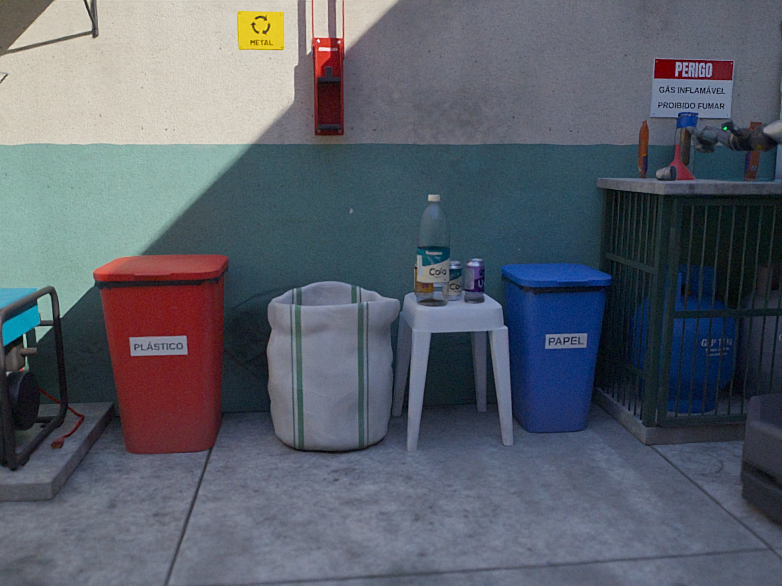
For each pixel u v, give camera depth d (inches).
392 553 65.42
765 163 103.52
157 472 82.27
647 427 89.41
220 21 91.79
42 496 75.02
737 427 90.84
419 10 94.22
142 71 91.92
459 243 100.82
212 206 96.14
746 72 100.63
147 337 83.55
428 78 96.04
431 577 61.65
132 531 69.12
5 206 93.20
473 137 98.21
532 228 101.56
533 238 101.85
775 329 88.16
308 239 98.40
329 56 93.81
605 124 99.86
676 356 91.71
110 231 95.30
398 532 69.14
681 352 87.27
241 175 95.78
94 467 83.48
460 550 65.91
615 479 80.46
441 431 94.88
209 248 97.16
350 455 87.20
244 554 65.19
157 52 91.67
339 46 93.70
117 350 83.74
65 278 95.82
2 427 76.83
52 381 98.27
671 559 64.17
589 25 97.00
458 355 103.98
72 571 62.23
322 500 75.65
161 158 94.23
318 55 93.63
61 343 91.39
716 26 98.91
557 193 100.98
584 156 100.39
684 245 104.56
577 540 67.55
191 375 85.31
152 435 86.66
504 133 98.56
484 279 93.60
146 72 91.99
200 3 91.11
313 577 61.61
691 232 84.42
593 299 90.06
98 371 98.70
